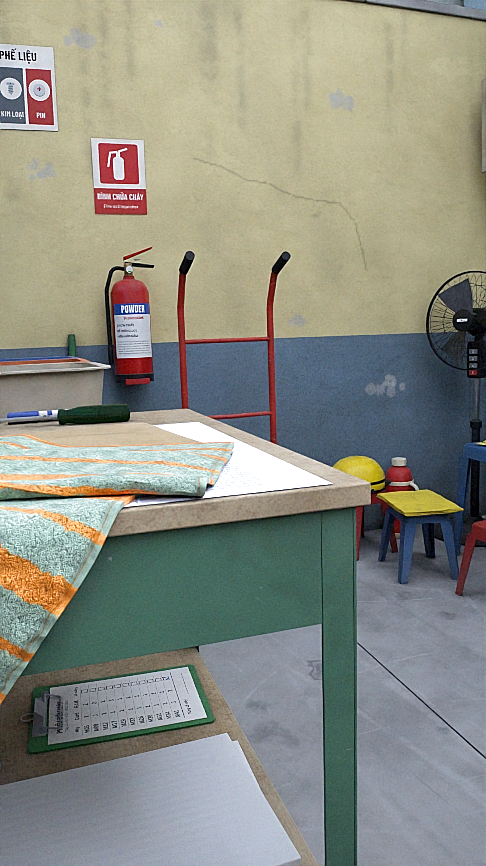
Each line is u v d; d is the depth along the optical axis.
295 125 2.709
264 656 1.896
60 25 2.384
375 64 2.782
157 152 2.553
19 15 2.337
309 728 1.536
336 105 2.752
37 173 2.430
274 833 0.639
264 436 2.847
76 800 0.695
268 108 2.665
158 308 2.635
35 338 2.505
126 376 2.469
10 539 0.411
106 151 2.492
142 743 0.843
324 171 2.774
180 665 1.046
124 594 0.460
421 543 2.852
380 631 2.027
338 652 0.521
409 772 1.363
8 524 0.416
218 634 0.487
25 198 2.428
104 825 0.656
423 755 1.417
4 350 2.476
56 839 0.638
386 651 1.897
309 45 2.683
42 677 1.020
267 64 2.640
